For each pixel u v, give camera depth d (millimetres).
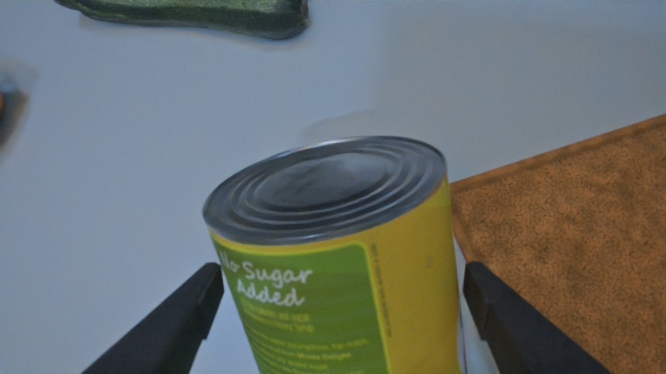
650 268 226
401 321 109
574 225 236
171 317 109
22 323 226
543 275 226
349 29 296
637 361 210
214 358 218
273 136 265
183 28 299
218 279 132
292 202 116
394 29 295
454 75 280
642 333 214
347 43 291
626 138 255
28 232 245
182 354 104
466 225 237
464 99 273
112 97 278
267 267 102
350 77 281
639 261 228
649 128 258
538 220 237
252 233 104
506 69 281
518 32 292
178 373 102
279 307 107
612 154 252
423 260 108
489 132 263
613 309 219
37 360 219
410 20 298
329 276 100
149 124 270
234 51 290
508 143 260
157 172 257
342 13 301
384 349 110
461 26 295
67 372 216
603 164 249
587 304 220
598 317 218
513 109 269
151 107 275
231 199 128
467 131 264
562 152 253
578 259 229
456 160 257
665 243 231
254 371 215
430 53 287
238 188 137
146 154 262
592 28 292
